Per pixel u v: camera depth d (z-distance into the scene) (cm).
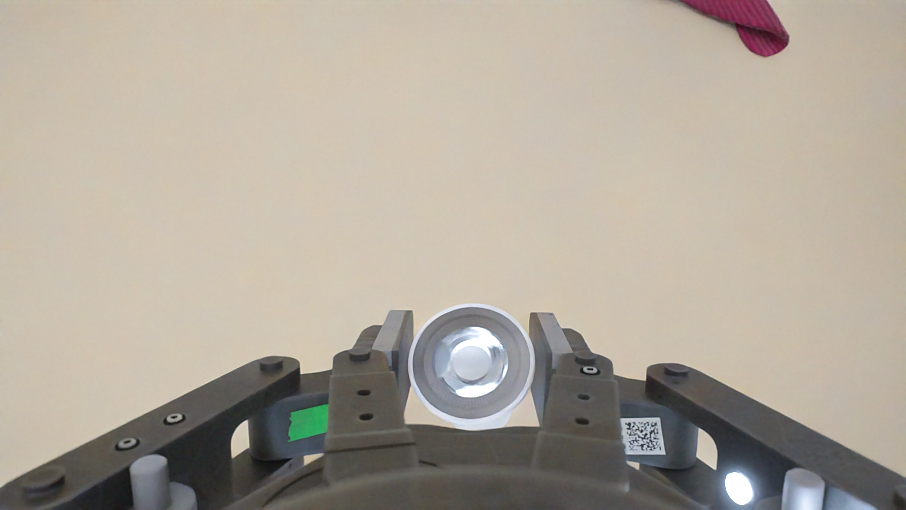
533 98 35.1
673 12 40.5
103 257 26.0
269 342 27.1
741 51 41.4
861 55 45.2
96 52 28.3
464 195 32.0
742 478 9.8
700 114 38.7
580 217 33.8
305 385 12.5
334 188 30.0
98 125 27.5
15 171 25.9
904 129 44.3
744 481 9.8
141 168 27.5
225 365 26.3
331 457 7.4
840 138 42.0
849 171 41.3
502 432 10.0
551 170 34.1
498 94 34.4
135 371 25.2
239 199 28.4
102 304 25.5
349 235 29.6
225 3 31.0
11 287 24.7
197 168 28.3
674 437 11.8
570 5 37.9
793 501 8.4
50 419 23.9
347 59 32.2
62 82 27.5
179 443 9.4
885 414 36.5
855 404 36.0
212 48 30.1
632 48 38.5
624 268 33.8
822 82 43.0
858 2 46.8
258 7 31.5
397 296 29.4
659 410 11.8
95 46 28.4
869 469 8.6
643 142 36.7
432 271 30.3
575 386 10.3
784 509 8.5
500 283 31.3
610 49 37.9
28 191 25.9
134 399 24.9
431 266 30.4
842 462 8.8
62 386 24.3
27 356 24.2
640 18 39.4
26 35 27.6
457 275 30.7
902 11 48.2
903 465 35.8
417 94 32.9
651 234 35.0
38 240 25.5
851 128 42.6
